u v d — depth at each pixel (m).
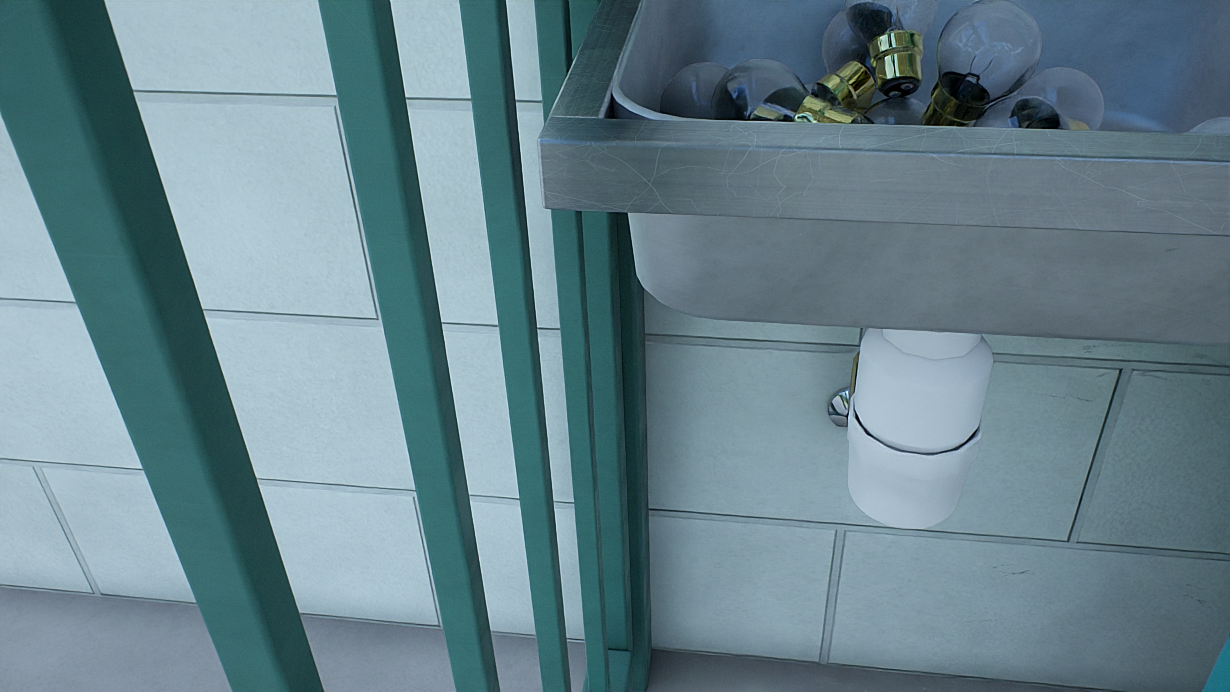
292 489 1.047
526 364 0.526
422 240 0.345
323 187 0.834
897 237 0.429
